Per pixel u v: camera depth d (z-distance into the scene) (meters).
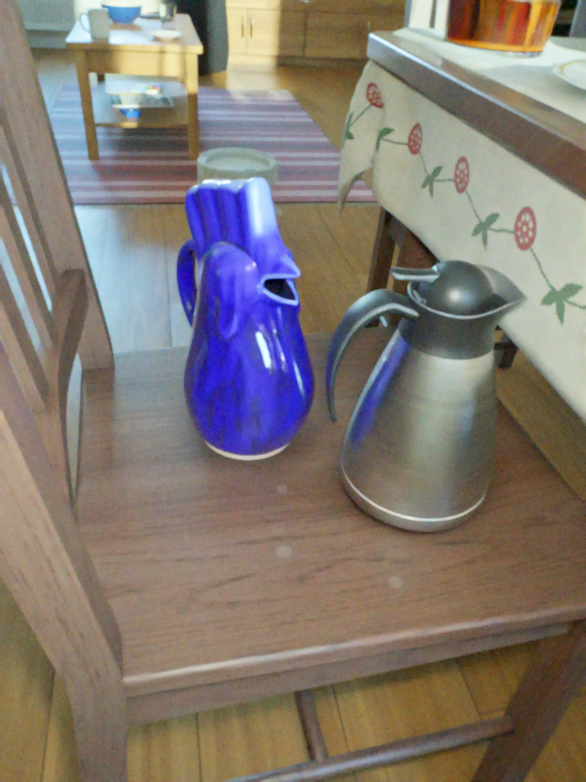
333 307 1.759
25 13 4.525
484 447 0.489
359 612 0.458
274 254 0.473
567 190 0.449
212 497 0.541
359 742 0.820
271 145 2.993
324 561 0.493
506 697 0.881
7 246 0.442
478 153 0.579
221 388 0.524
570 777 0.801
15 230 0.449
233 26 4.509
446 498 0.494
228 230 0.494
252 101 3.708
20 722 0.814
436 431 0.466
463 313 0.433
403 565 0.495
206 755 0.795
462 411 0.462
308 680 0.477
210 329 0.518
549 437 1.354
